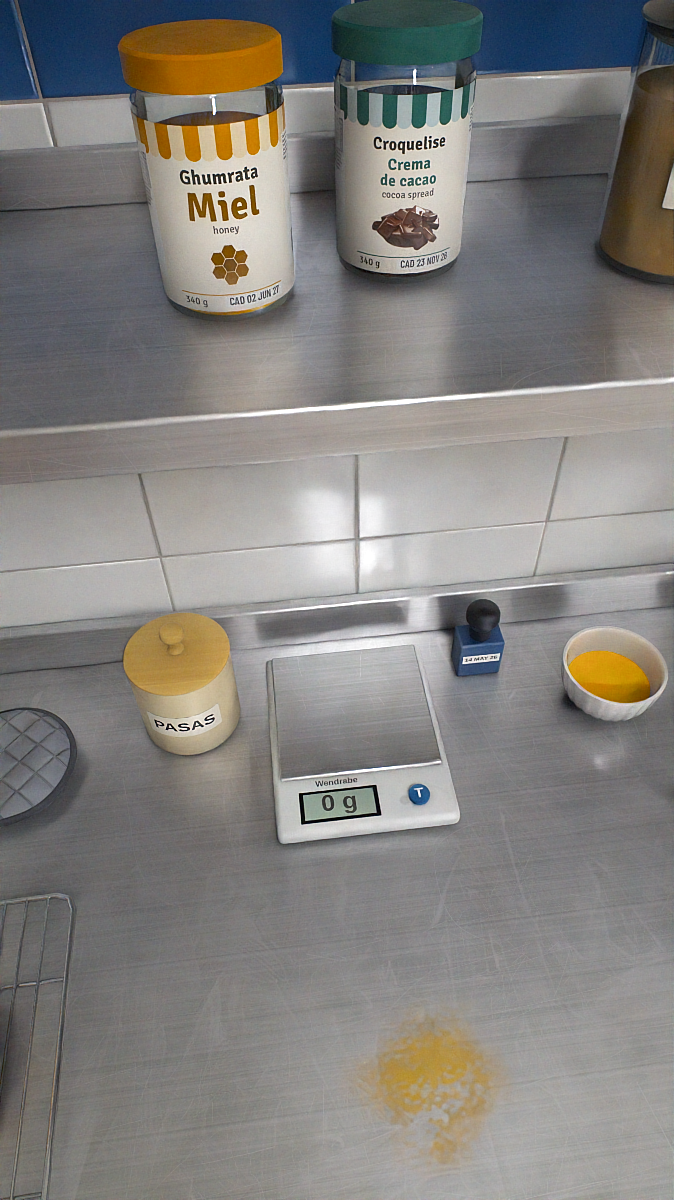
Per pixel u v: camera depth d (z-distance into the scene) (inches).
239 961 25.55
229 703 30.28
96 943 26.03
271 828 28.76
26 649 33.00
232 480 28.81
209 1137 22.25
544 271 17.67
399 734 30.13
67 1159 21.95
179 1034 24.09
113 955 25.76
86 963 25.60
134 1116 22.63
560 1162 21.68
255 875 27.54
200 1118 22.57
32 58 18.96
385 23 14.14
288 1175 21.60
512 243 18.76
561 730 31.46
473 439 14.95
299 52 19.48
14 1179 20.98
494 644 32.04
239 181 14.27
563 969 25.18
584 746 30.92
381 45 14.07
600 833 28.37
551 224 19.50
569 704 32.33
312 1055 23.62
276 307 16.72
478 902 26.73
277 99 15.01
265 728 31.80
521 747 30.94
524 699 32.55
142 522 29.77
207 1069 23.42
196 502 29.36
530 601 34.53
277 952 25.72
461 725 31.72
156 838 28.58
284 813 28.14
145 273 18.01
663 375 14.54
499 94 20.66
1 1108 22.83
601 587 34.40
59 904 26.97
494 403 14.41
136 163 20.28
